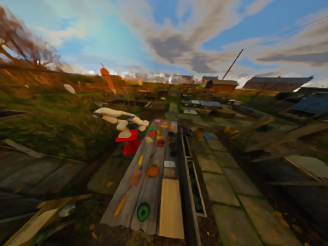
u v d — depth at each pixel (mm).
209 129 2600
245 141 2148
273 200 1049
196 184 932
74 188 1031
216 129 2628
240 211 936
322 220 819
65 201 669
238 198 1043
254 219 886
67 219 807
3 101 3695
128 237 737
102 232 752
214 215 895
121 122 1035
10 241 429
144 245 706
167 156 815
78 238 715
